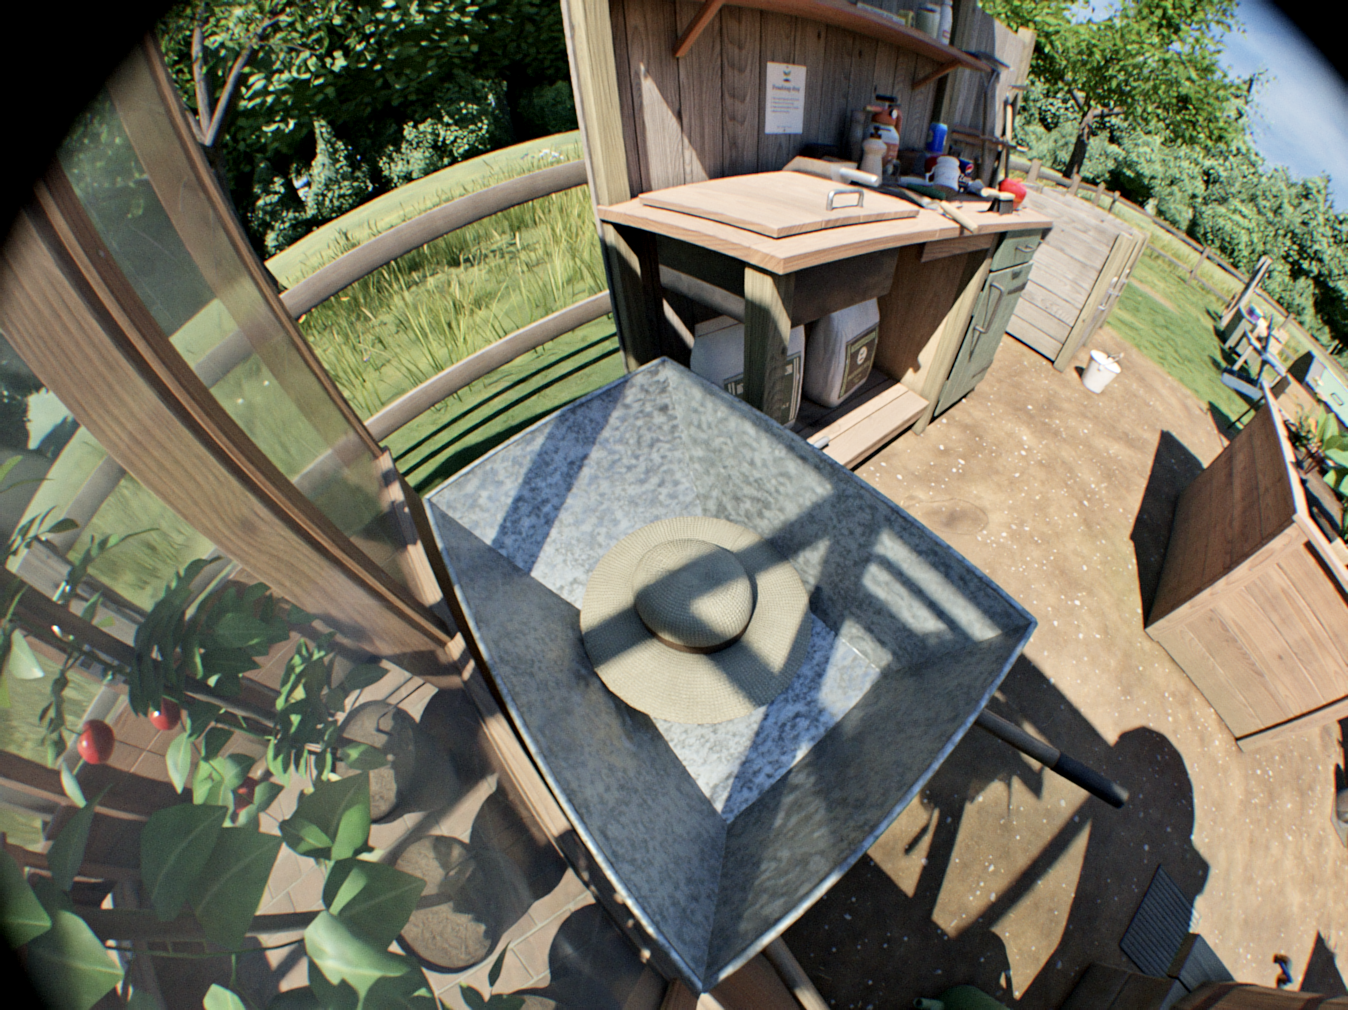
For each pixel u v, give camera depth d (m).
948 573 0.583
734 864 0.493
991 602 0.551
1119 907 0.755
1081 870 0.832
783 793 0.576
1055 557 1.330
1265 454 0.800
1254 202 8.504
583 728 0.539
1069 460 1.586
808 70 0.662
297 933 0.707
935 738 0.471
